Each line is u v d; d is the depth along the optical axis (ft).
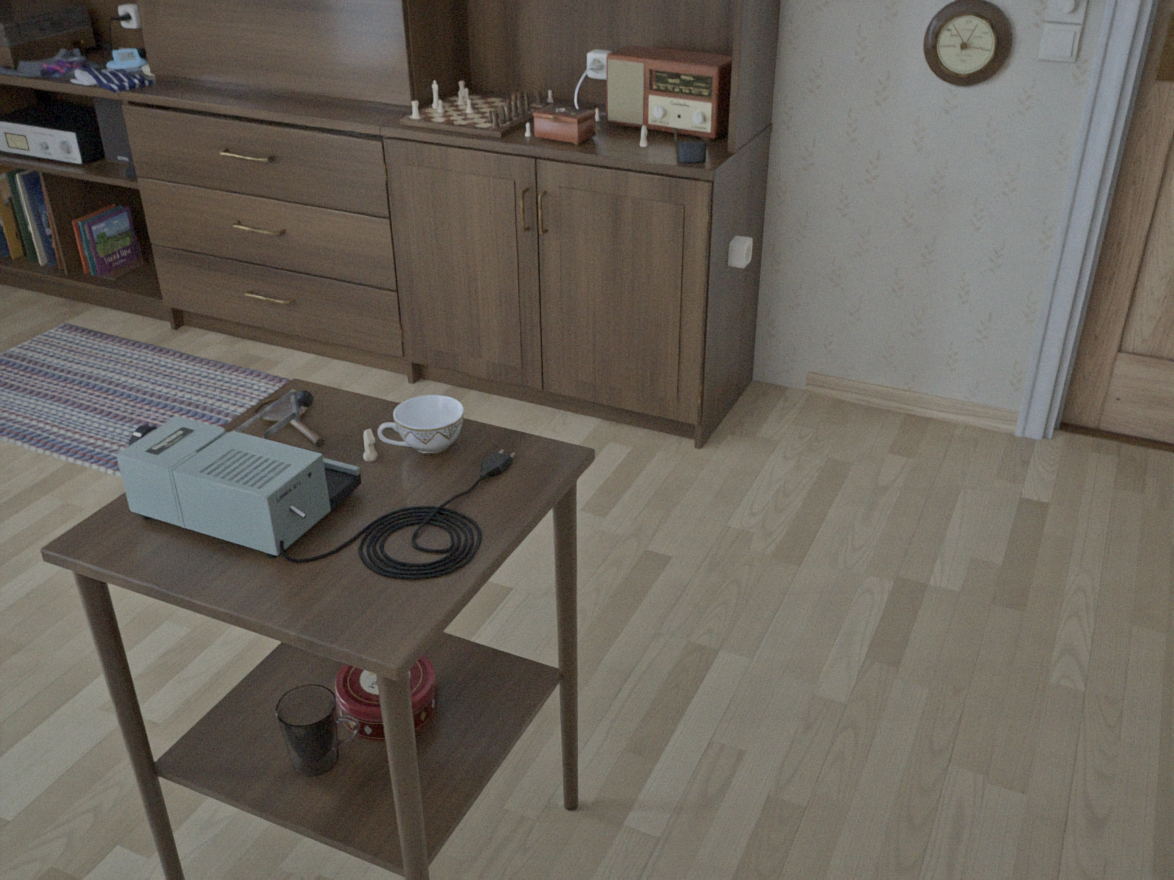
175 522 4.885
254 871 6.284
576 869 6.284
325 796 5.391
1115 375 10.015
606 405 10.454
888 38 9.216
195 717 7.294
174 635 7.976
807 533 8.988
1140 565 8.617
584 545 8.863
